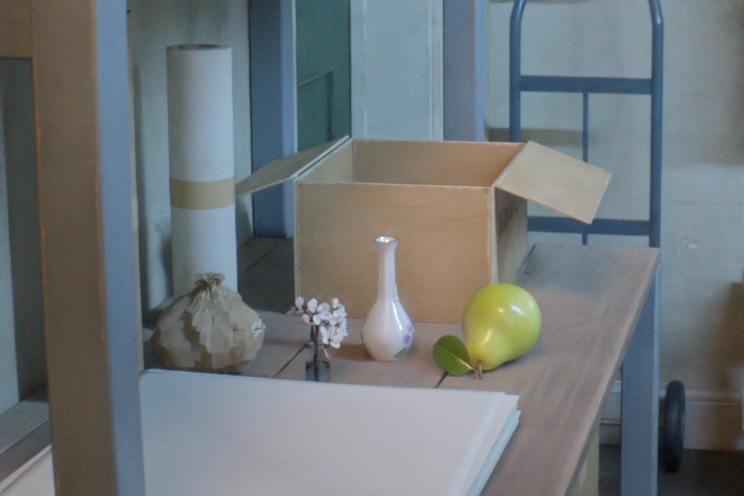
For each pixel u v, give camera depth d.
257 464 1.250
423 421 1.354
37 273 1.509
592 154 3.665
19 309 1.471
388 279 1.611
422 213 1.734
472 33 2.044
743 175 3.614
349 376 1.561
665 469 3.553
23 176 1.480
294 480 1.219
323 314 1.514
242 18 2.070
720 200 3.628
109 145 0.963
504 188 1.722
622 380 2.056
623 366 2.054
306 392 1.423
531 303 1.597
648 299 2.040
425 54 3.105
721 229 3.634
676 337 3.675
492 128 3.696
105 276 0.960
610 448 3.683
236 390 1.424
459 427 1.341
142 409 1.368
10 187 1.455
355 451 1.283
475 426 1.344
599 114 3.654
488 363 1.568
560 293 1.862
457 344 1.569
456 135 2.060
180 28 1.863
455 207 1.728
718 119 3.611
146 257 1.770
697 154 3.626
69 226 0.960
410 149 1.993
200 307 1.566
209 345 1.541
